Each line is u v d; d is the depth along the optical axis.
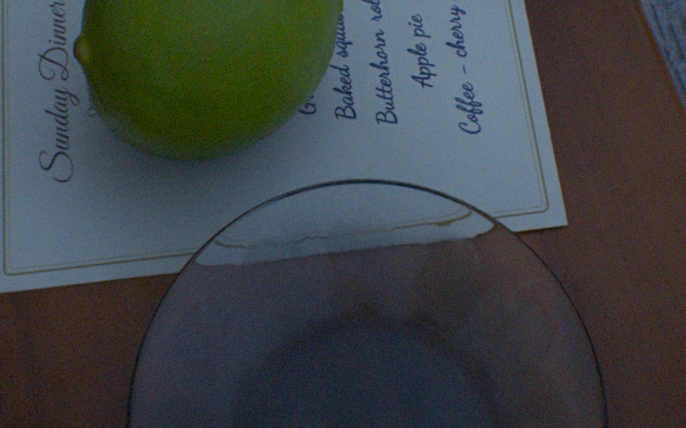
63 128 0.478
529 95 0.481
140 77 0.428
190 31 0.424
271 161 0.472
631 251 0.457
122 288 0.453
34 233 0.462
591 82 0.484
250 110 0.437
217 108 0.433
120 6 0.427
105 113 0.442
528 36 0.491
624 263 0.455
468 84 0.484
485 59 0.488
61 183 0.469
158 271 0.455
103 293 0.453
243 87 0.432
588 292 0.451
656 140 0.474
